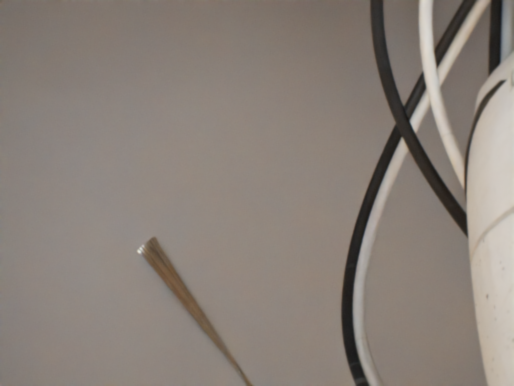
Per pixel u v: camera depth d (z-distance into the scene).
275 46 1.186
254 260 1.117
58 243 1.117
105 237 1.120
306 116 1.163
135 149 1.148
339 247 1.123
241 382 1.081
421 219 1.134
